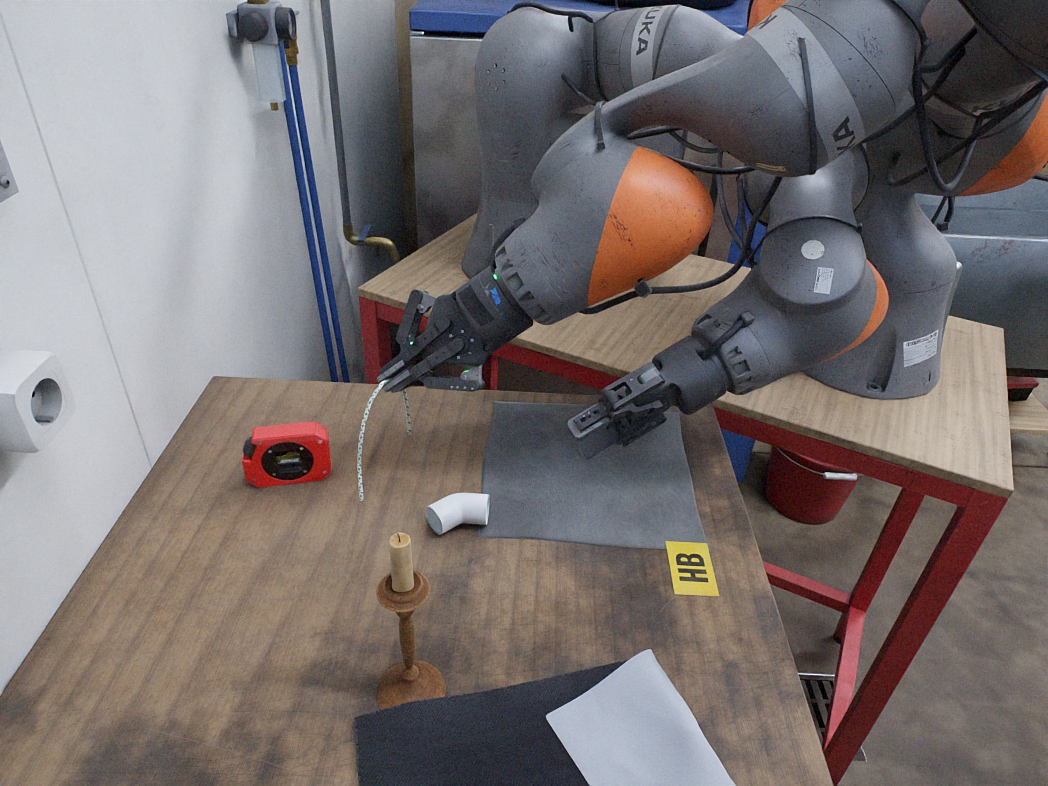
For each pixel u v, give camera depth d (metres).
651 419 0.785
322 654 0.656
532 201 1.220
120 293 0.771
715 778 0.557
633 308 1.267
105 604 0.691
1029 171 0.892
